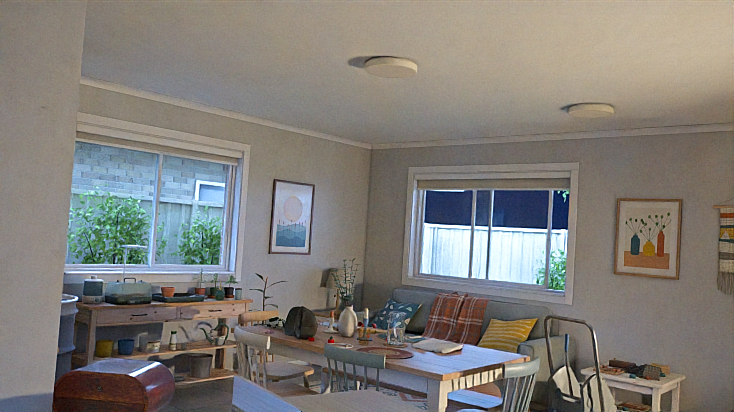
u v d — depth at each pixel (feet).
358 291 24.329
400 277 23.396
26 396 6.124
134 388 11.592
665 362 17.461
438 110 17.503
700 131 17.314
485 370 10.997
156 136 17.786
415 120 19.172
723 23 9.771
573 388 11.973
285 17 10.732
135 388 11.590
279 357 21.378
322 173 22.739
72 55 6.386
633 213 18.249
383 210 24.140
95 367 12.002
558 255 33.134
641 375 16.231
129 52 13.592
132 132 17.266
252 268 20.435
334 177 23.208
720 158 16.974
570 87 14.144
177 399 16.844
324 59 13.143
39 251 6.184
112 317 15.773
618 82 13.487
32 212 6.128
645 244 17.978
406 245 23.281
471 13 9.994
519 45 11.427
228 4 10.291
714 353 16.726
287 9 10.342
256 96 17.201
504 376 10.297
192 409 16.011
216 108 19.141
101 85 16.546
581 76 13.200
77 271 16.436
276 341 12.487
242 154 20.049
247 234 20.256
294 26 11.169
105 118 16.631
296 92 16.395
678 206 17.505
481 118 18.233
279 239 21.220
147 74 15.487
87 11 11.104
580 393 11.094
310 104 17.800
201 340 19.037
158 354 16.747
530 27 10.461
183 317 17.291
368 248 24.472
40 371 6.215
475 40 11.301
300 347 12.055
